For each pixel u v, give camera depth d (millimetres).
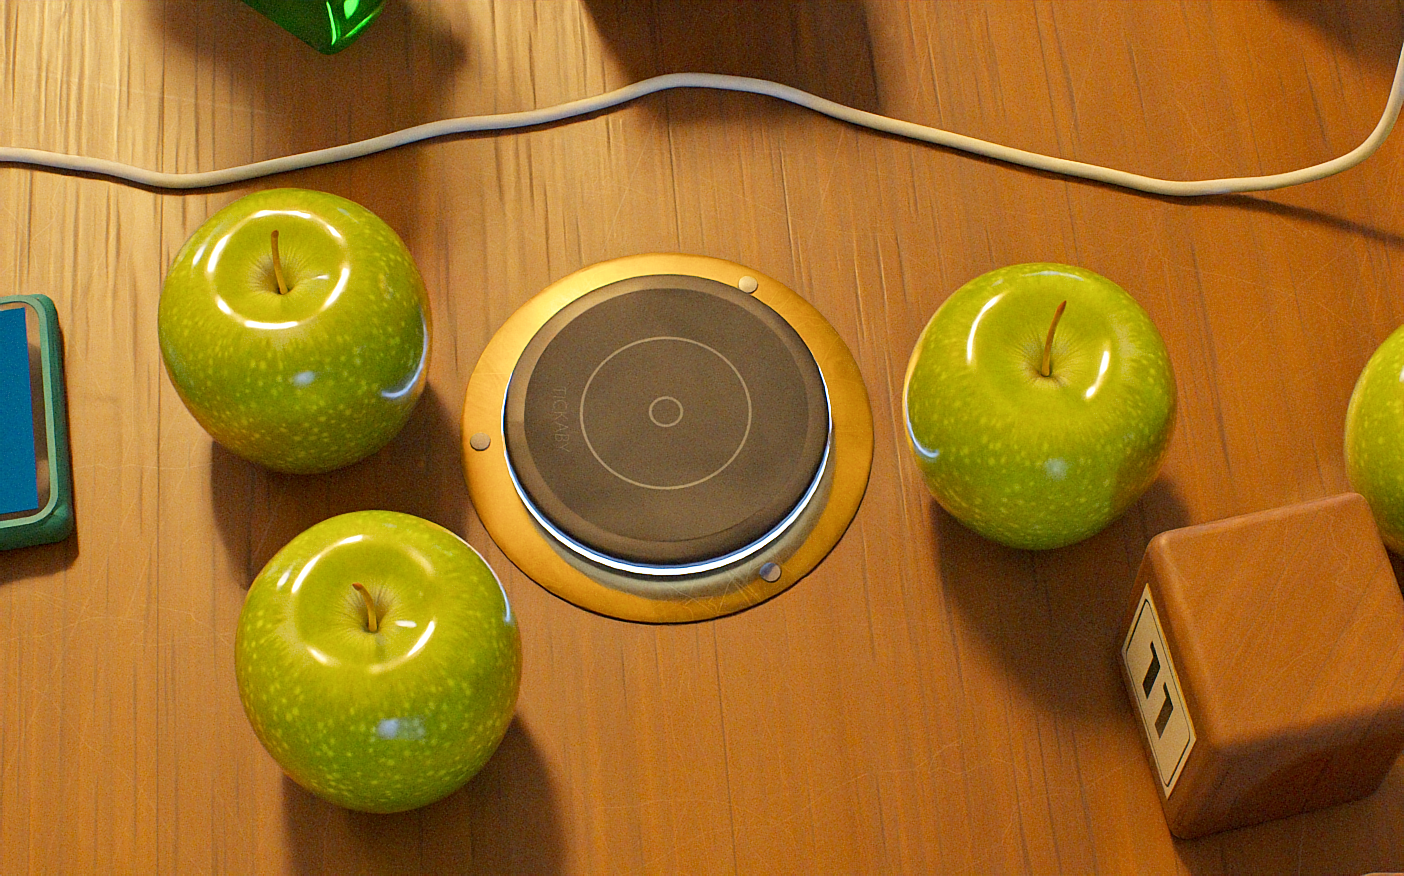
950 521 757
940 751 726
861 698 733
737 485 747
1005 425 694
